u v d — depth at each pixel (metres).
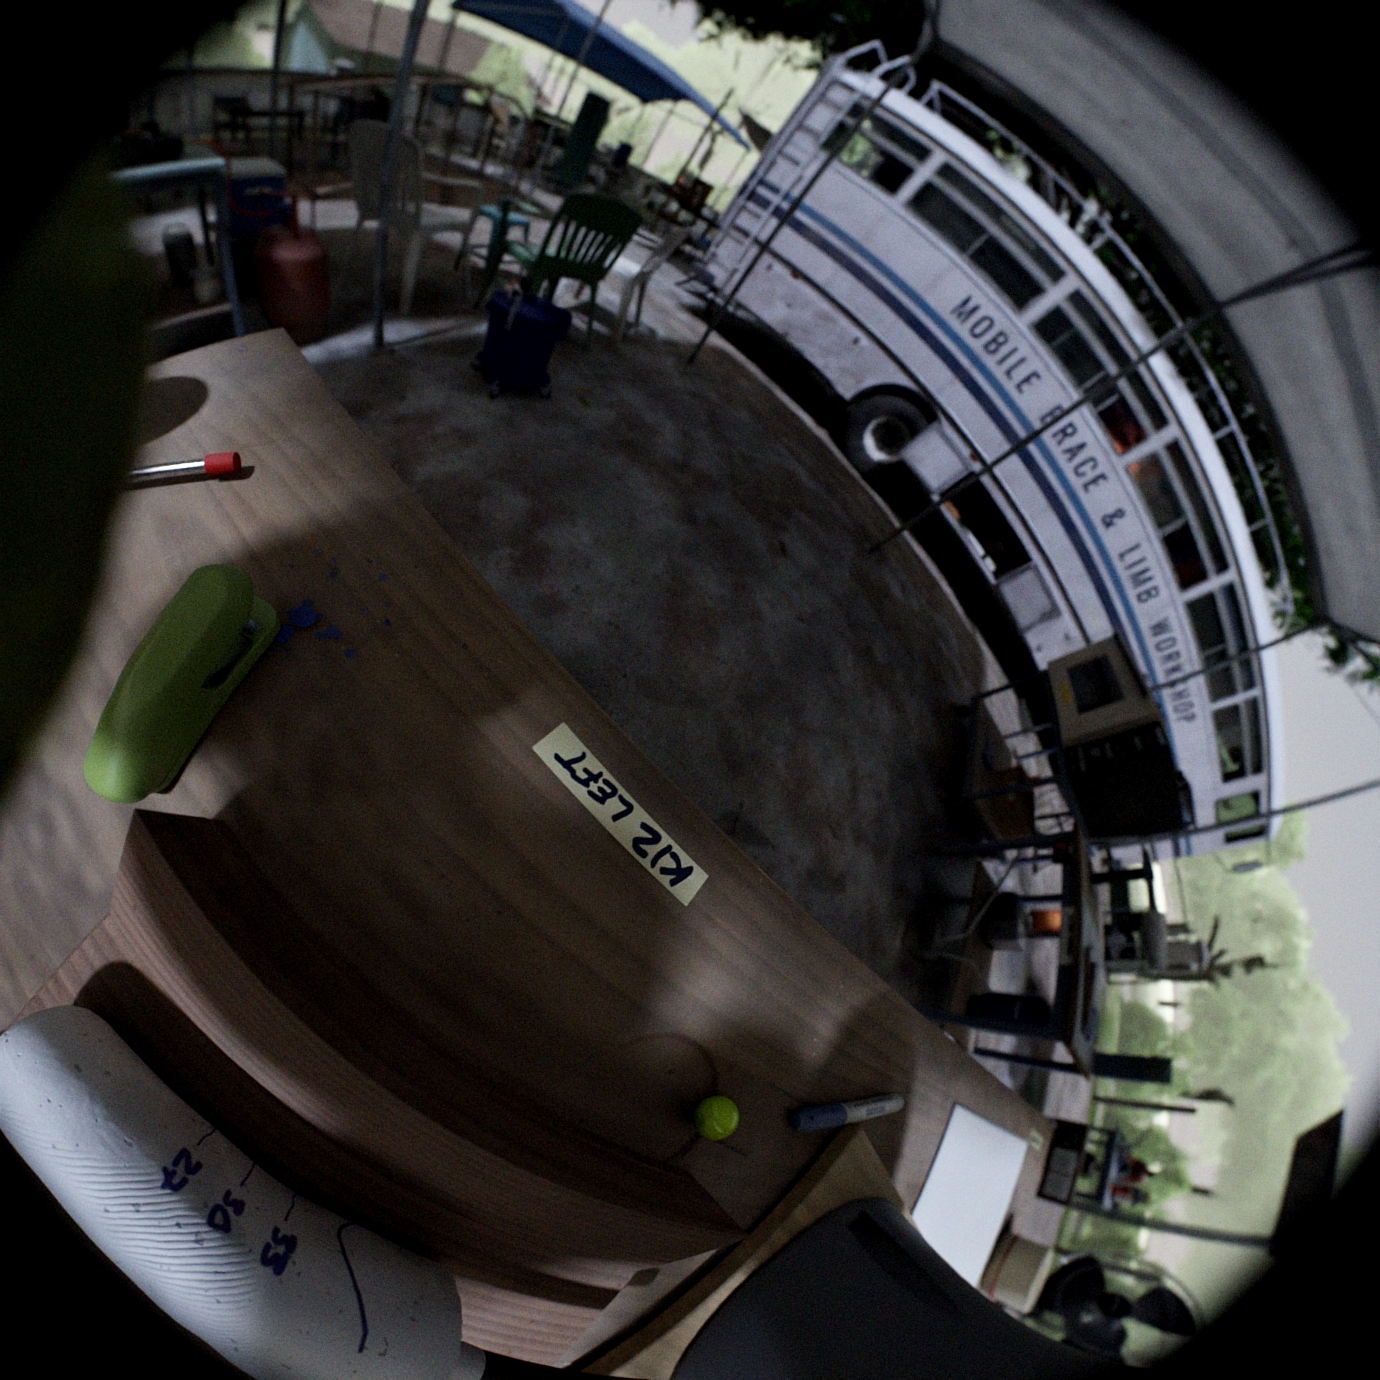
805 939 0.239
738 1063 0.182
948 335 2.041
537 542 1.177
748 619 1.558
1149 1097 2.664
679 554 1.492
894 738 1.839
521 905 0.166
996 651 3.770
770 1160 0.160
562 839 0.189
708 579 1.524
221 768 0.112
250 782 0.119
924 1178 0.198
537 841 0.182
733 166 10.417
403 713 0.169
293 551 0.157
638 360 2.027
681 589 1.426
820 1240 0.117
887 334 2.290
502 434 1.261
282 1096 0.068
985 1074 0.289
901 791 1.720
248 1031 0.065
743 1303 0.083
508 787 0.184
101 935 0.051
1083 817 1.355
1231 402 1.588
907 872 1.547
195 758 0.106
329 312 0.996
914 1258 0.093
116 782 0.068
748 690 1.414
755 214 1.974
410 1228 0.064
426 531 0.205
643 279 1.698
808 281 2.289
